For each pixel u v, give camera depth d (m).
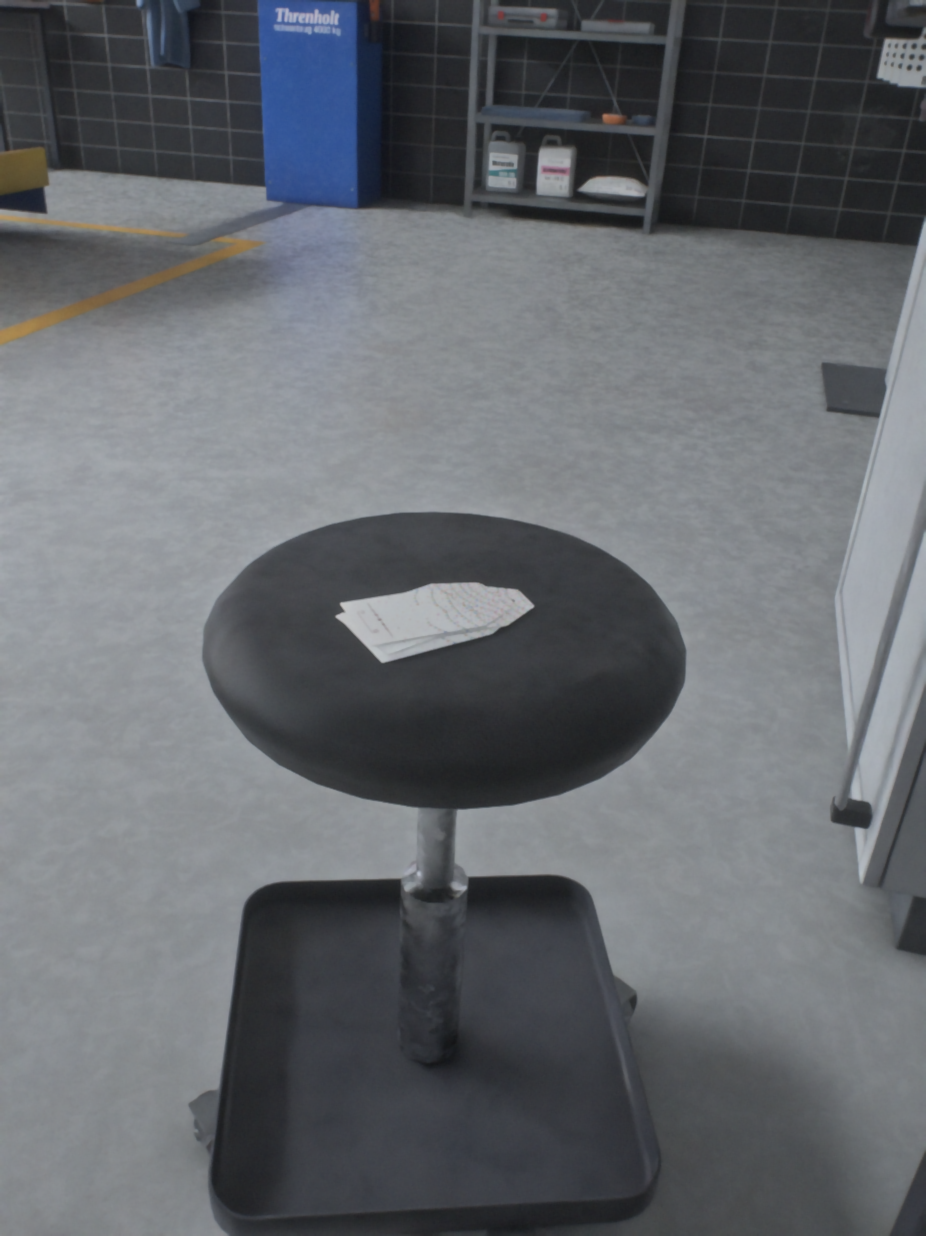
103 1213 0.900
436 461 2.486
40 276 3.970
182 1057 1.038
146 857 1.280
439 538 0.820
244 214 5.417
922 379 1.324
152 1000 1.096
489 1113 0.908
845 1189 0.951
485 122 5.433
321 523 2.150
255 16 5.877
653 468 2.514
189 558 1.984
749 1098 1.028
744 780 1.470
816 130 5.430
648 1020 1.104
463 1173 0.859
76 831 1.314
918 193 5.443
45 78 6.267
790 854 1.340
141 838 1.309
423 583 0.753
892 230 5.553
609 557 0.806
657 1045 1.077
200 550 2.016
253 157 6.246
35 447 2.442
